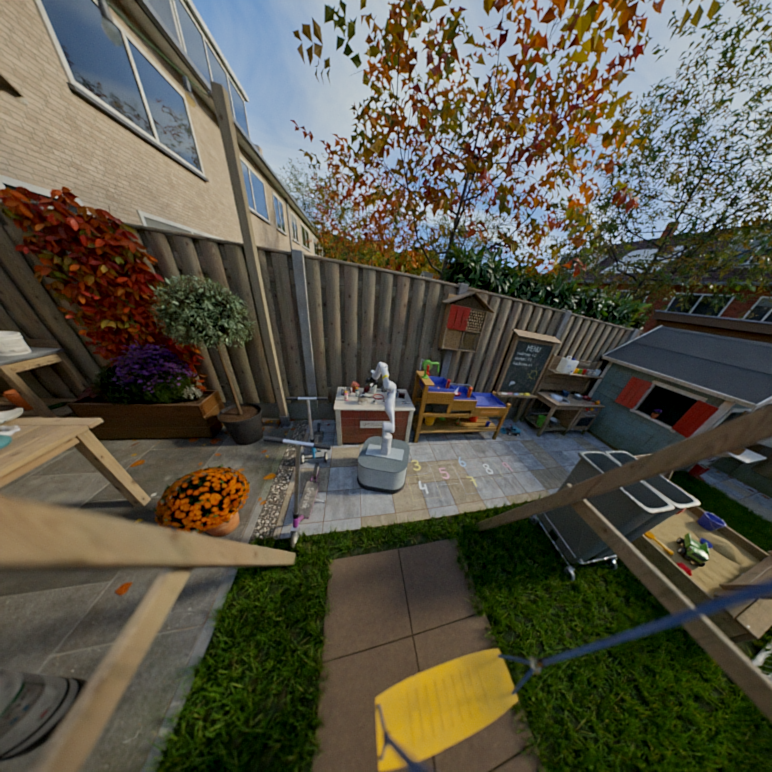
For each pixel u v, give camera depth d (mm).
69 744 301
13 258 1349
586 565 1591
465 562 1491
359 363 2498
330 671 945
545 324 2786
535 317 2691
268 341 1938
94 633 902
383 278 2040
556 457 2854
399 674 973
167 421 1891
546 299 3331
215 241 1582
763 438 470
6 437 898
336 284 1969
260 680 887
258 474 1841
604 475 820
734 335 4100
